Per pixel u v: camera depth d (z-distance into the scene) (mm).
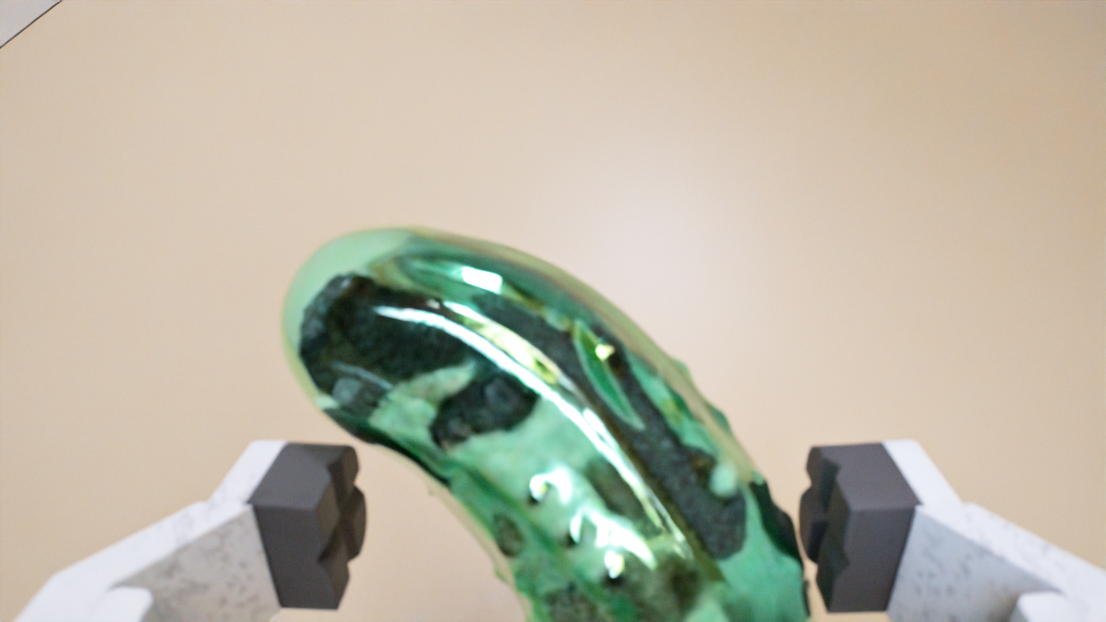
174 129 427
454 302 84
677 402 84
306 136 410
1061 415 292
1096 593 61
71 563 309
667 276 345
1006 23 399
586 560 78
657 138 383
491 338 82
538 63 416
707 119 385
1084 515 271
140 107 440
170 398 343
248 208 391
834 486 87
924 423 299
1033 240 332
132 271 381
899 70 389
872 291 330
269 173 401
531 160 385
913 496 82
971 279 327
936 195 349
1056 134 359
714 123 383
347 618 289
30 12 499
